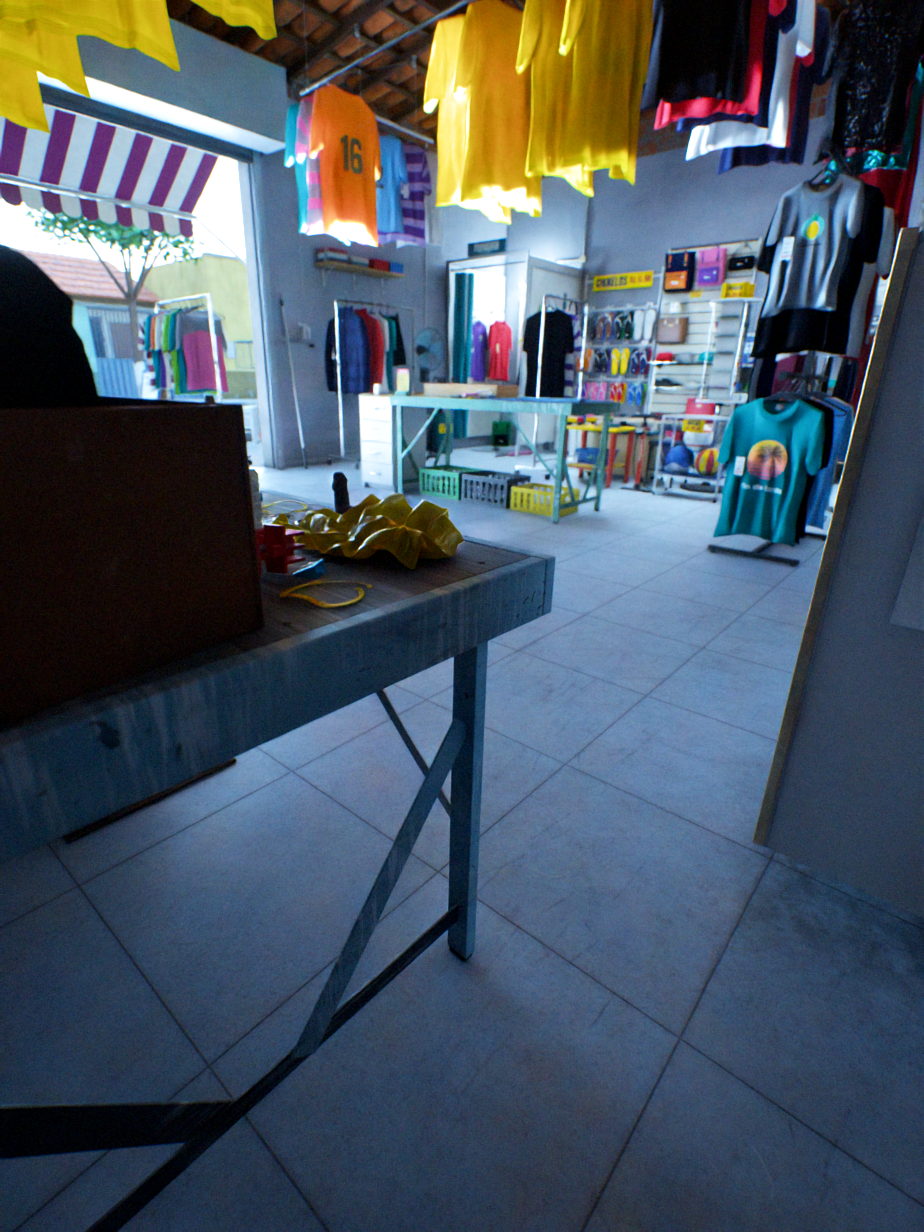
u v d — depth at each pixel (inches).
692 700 67.96
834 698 36.47
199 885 42.30
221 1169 27.22
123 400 19.75
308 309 223.99
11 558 12.96
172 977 35.83
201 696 15.88
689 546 131.54
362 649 19.79
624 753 58.09
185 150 210.37
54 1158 27.50
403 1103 29.80
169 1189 26.52
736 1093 30.46
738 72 102.11
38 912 39.98
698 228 239.98
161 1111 23.18
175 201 228.89
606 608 94.96
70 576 14.02
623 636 84.67
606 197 259.75
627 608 95.11
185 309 220.01
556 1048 32.37
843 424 125.10
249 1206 26.02
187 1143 24.44
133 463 14.64
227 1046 32.20
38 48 68.85
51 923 39.20
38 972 35.99
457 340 276.44
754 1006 34.72
